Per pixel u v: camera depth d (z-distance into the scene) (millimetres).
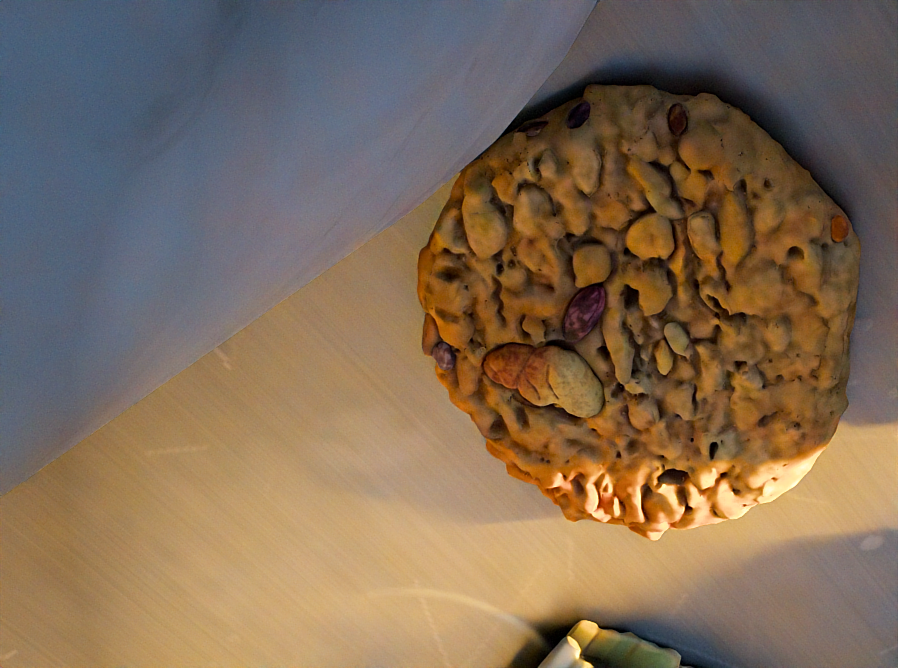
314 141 67
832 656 232
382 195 91
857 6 163
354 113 70
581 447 196
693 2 164
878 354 194
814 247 173
